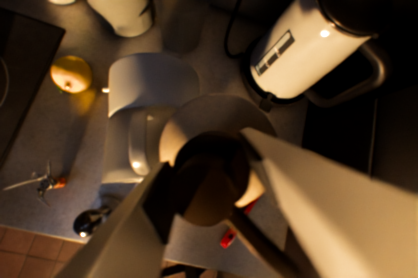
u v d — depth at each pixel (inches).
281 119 17.58
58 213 13.49
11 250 41.38
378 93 27.98
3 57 14.27
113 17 13.94
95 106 15.00
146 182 2.42
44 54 14.79
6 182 13.25
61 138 14.25
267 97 15.90
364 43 10.42
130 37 16.32
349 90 12.70
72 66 12.69
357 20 9.38
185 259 14.43
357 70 24.63
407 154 13.08
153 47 16.54
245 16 18.42
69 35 15.48
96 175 14.27
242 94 17.29
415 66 21.68
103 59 15.66
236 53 17.82
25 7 15.23
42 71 14.59
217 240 15.03
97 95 15.15
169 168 3.03
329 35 10.06
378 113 16.00
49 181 11.82
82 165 14.21
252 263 15.21
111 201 13.77
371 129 16.18
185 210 2.05
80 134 14.51
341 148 18.67
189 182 2.00
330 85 29.11
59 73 12.41
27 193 13.36
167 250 14.32
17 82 14.17
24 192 13.34
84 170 14.18
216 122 3.48
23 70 14.37
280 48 12.60
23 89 14.17
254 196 4.01
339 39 10.06
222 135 2.78
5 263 40.84
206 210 2.02
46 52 14.84
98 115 14.93
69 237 13.39
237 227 2.20
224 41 16.79
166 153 4.01
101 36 15.91
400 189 12.89
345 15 9.32
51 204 13.50
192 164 2.01
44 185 12.14
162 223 2.13
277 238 15.86
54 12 15.56
